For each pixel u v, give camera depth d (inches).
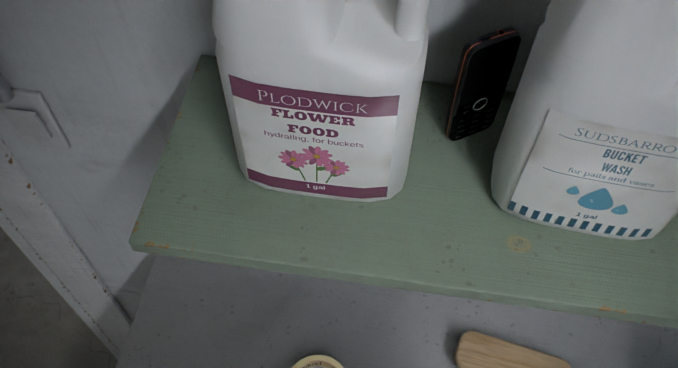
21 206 41.39
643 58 16.15
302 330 39.42
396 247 22.42
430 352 38.80
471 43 21.07
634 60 16.23
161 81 29.59
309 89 18.30
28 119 32.55
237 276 41.39
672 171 18.80
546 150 19.44
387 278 21.77
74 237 45.29
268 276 41.44
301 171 21.79
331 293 40.85
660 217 21.00
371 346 38.94
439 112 25.97
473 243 22.58
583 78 16.95
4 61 30.06
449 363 38.44
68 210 41.93
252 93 18.87
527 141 19.74
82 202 40.70
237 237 22.53
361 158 20.71
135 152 34.93
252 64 18.01
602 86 16.97
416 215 23.18
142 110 31.66
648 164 18.73
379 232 22.75
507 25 23.93
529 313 40.35
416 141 25.10
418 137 25.22
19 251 81.34
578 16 16.17
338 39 17.88
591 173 19.63
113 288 52.46
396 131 19.78
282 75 18.06
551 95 17.85
